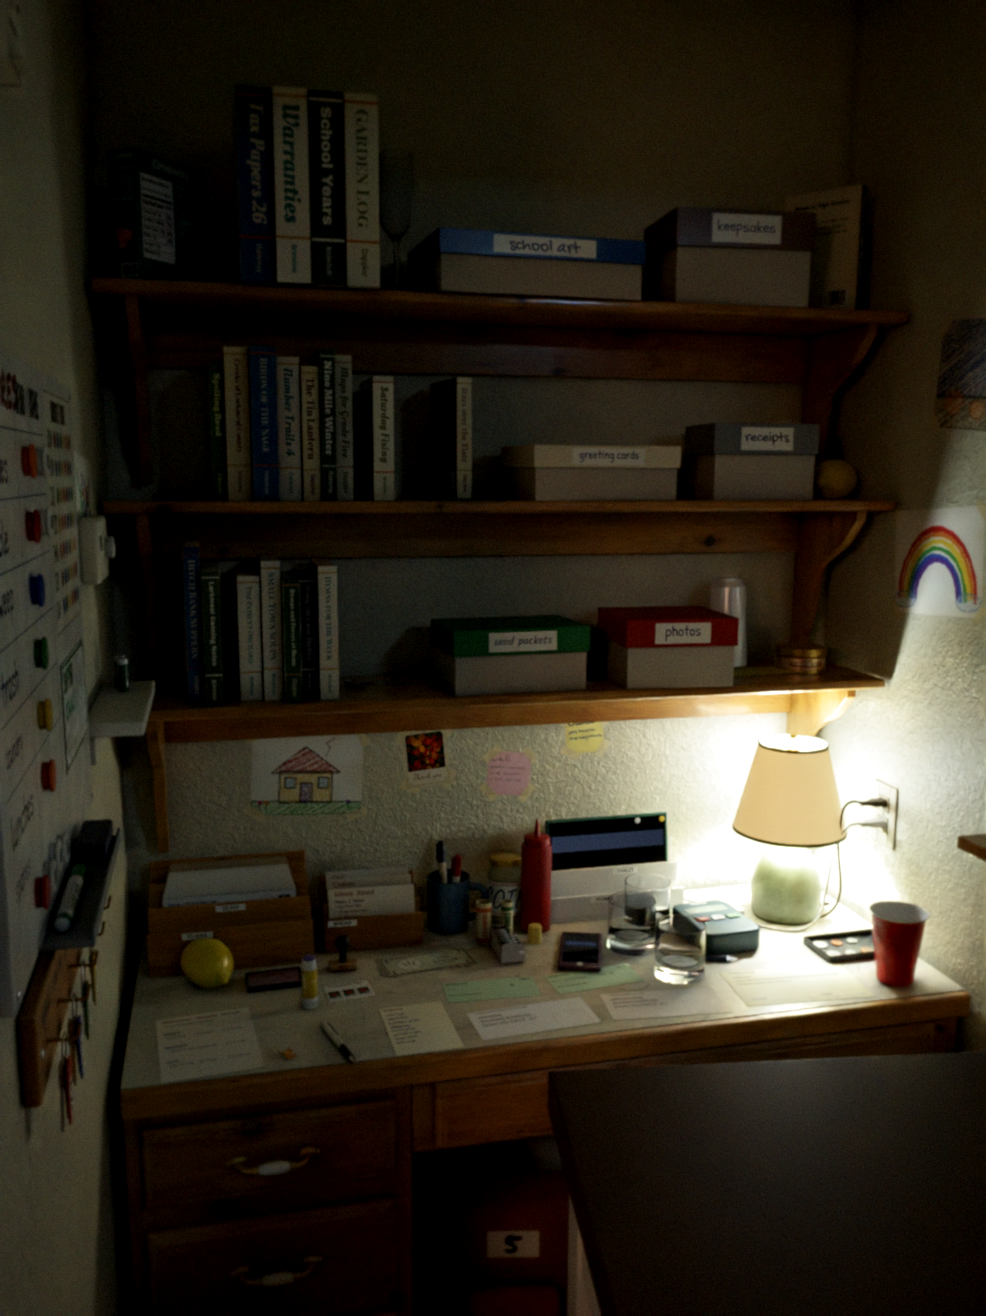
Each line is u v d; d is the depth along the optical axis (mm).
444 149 1945
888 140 1997
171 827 2023
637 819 2172
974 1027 1853
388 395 1789
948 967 1914
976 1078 1238
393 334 1956
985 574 1787
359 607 2039
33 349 1137
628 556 2145
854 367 2018
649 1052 1699
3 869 831
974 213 1782
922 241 1913
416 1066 1612
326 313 1856
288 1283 1595
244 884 1973
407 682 1983
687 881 2288
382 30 1890
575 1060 1671
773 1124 1149
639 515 2116
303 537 1976
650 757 2224
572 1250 1234
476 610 2091
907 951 1831
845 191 1975
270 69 1859
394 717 2068
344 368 1789
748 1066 1261
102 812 1628
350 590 2030
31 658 980
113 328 1867
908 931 1820
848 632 2180
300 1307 1664
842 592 2196
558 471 1843
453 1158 2265
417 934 1997
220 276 1893
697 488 2019
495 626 1906
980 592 1799
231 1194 1594
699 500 1926
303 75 1872
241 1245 1604
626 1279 927
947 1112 1172
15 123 1076
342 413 1800
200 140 1852
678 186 2051
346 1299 1680
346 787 2087
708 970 1908
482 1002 1789
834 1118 1160
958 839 1606
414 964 1922
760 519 2176
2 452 878
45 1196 1025
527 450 1853
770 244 1862
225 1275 1606
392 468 1809
